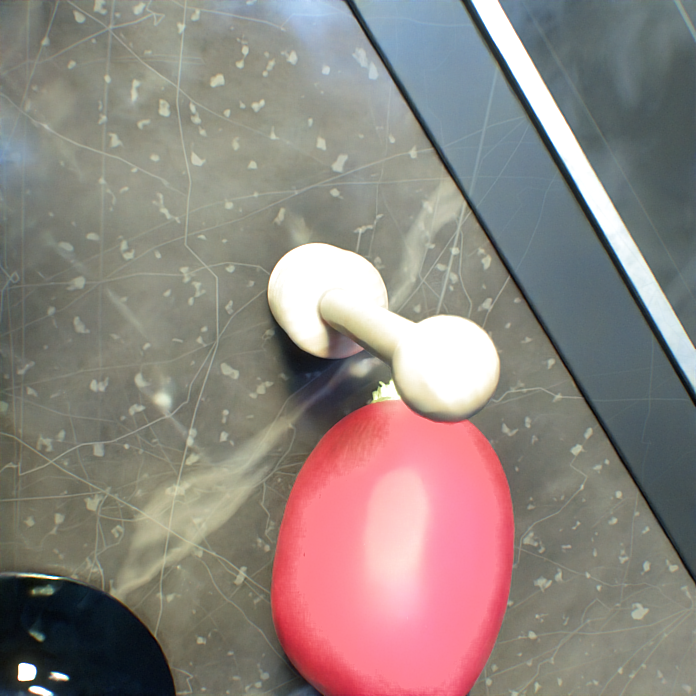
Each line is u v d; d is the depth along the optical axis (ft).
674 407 0.803
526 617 0.815
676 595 0.833
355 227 0.752
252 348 0.752
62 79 0.707
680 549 0.820
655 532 0.823
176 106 0.721
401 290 0.764
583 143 0.776
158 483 0.755
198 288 0.740
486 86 0.745
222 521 0.766
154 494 0.756
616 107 0.776
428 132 0.745
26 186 0.713
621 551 0.820
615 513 0.815
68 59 0.706
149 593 0.765
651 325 0.814
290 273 0.665
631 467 0.804
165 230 0.731
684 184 0.793
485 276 0.772
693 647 0.842
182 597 0.770
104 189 0.721
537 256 0.769
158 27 0.712
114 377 0.740
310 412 0.766
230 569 0.772
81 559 0.754
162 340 0.741
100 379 0.738
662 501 0.812
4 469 0.736
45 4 0.698
